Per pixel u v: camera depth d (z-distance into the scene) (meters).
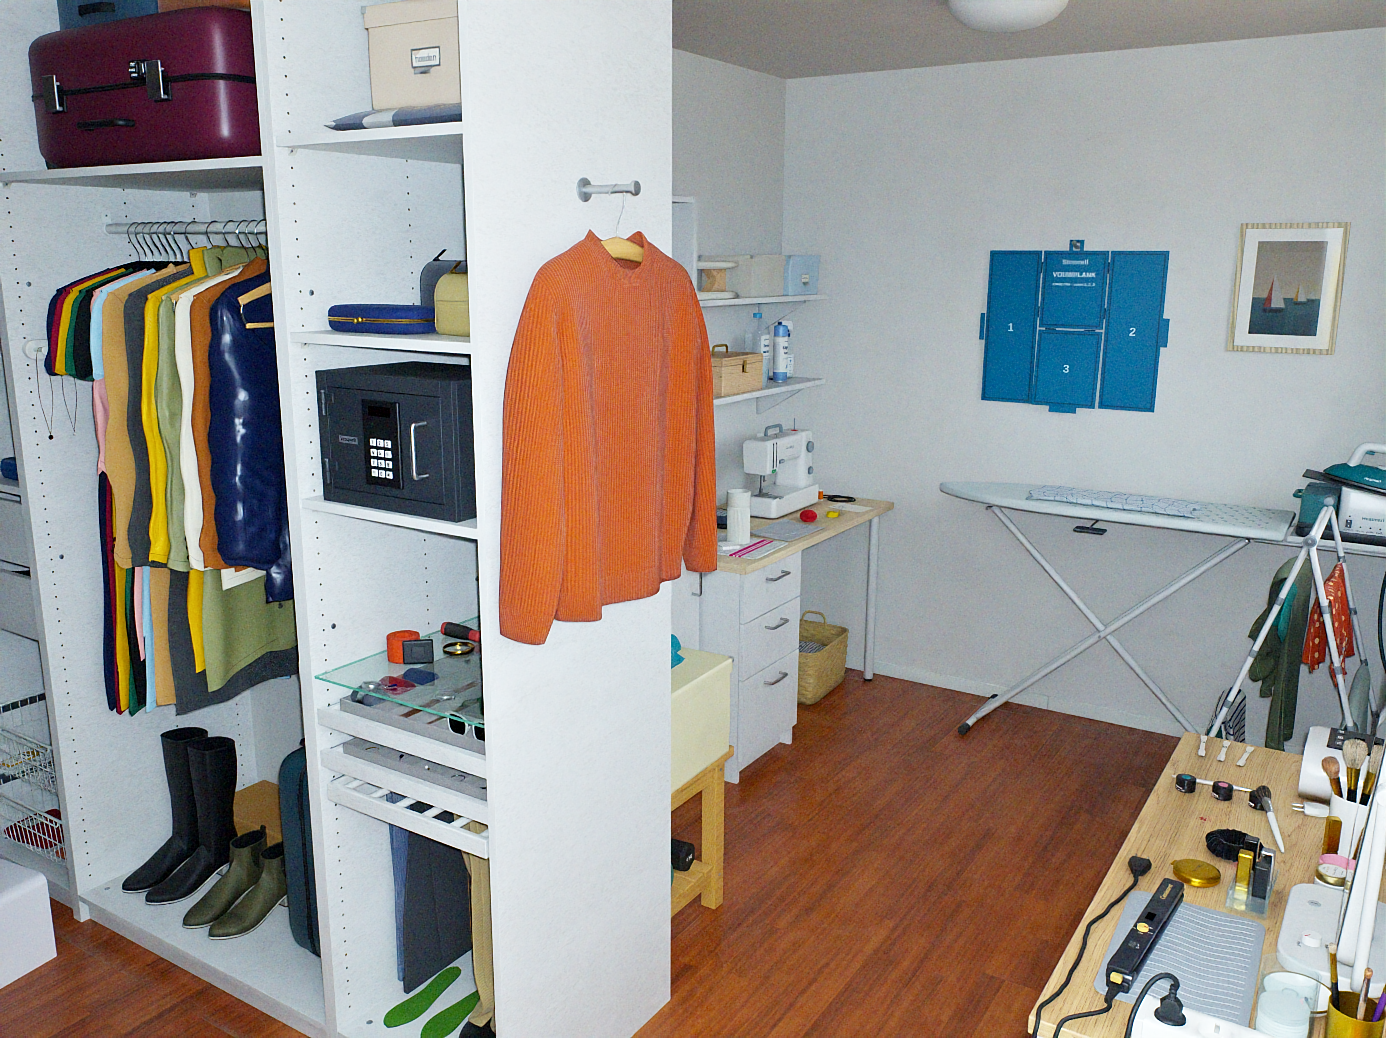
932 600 4.684
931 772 3.941
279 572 2.520
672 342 2.217
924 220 4.411
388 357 2.375
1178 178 3.908
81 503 2.892
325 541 2.295
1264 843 1.940
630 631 2.392
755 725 3.873
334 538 2.314
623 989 2.544
